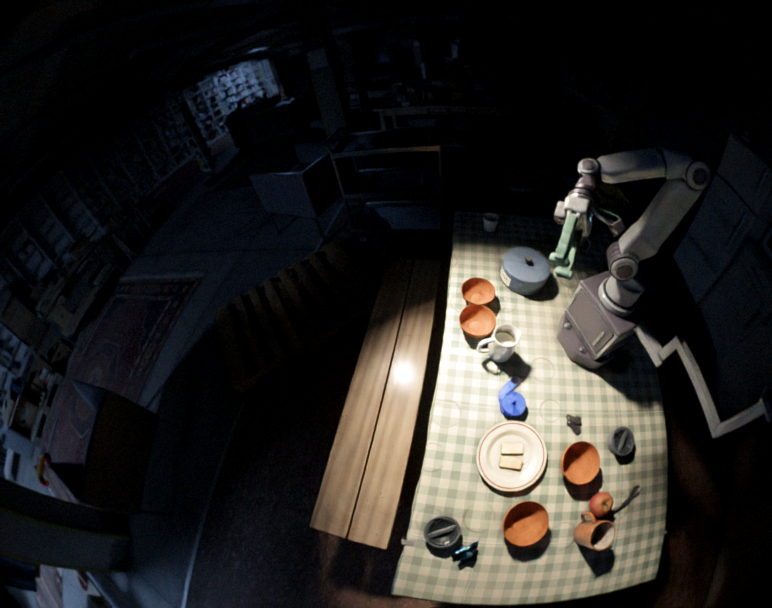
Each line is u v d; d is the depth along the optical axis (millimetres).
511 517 511
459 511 559
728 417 771
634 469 488
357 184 2087
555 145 3325
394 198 2775
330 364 1724
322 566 988
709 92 729
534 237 1088
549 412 665
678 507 682
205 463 1392
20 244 2355
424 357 1167
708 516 509
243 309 1992
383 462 929
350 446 983
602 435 581
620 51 1688
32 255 2748
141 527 1065
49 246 3198
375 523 790
